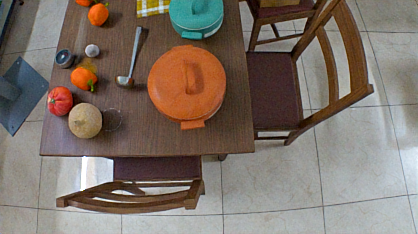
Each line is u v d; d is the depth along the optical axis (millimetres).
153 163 1084
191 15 842
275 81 1169
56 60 915
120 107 873
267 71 1188
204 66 763
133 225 1440
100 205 656
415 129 1500
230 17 964
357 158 1475
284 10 1297
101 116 817
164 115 776
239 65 896
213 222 1422
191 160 1079
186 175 1061
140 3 1014
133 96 883
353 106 1585
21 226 1460
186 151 811
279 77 1174
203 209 1450
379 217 1347
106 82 908
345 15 809
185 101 732
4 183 1560
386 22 1784
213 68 761
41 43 1917
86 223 1454
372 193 1397
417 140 1475
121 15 1003
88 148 833
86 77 847
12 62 1883
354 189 1416
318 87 1644
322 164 1483
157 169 1075
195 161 1077
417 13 1799
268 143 1549
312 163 1490
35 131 1671
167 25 970
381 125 1529
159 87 752
